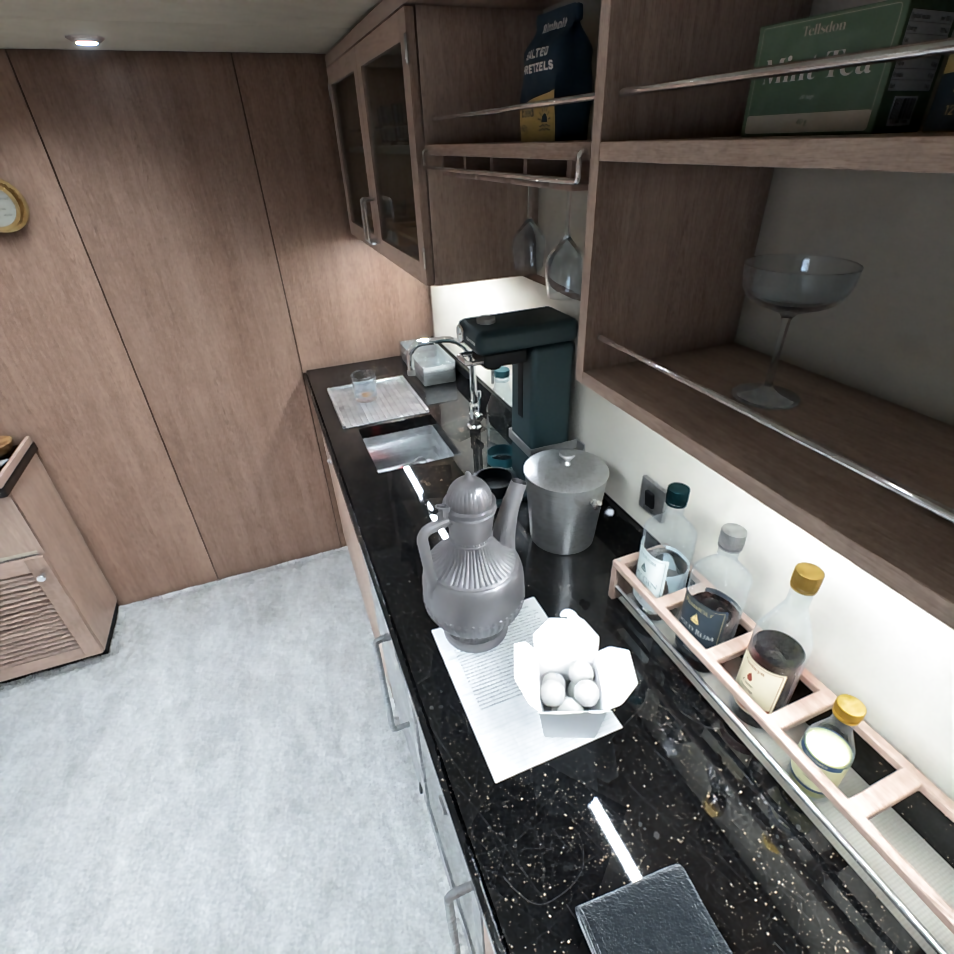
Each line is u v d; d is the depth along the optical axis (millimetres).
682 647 875
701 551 954
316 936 1333
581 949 586
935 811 643
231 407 2083
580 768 754
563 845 672
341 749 1743
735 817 694
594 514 1095
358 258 1992
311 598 2328
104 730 1826
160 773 1694
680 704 833
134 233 1703
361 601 2304
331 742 1765
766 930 595
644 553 921
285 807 1595
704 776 739
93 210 1637
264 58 1615
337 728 1806
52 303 1711
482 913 625
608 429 1147
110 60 1493
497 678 882
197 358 1951
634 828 686
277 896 1407
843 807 617
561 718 749
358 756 1721
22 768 1721
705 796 717
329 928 1346
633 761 760
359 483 1403
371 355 2193
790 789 720
